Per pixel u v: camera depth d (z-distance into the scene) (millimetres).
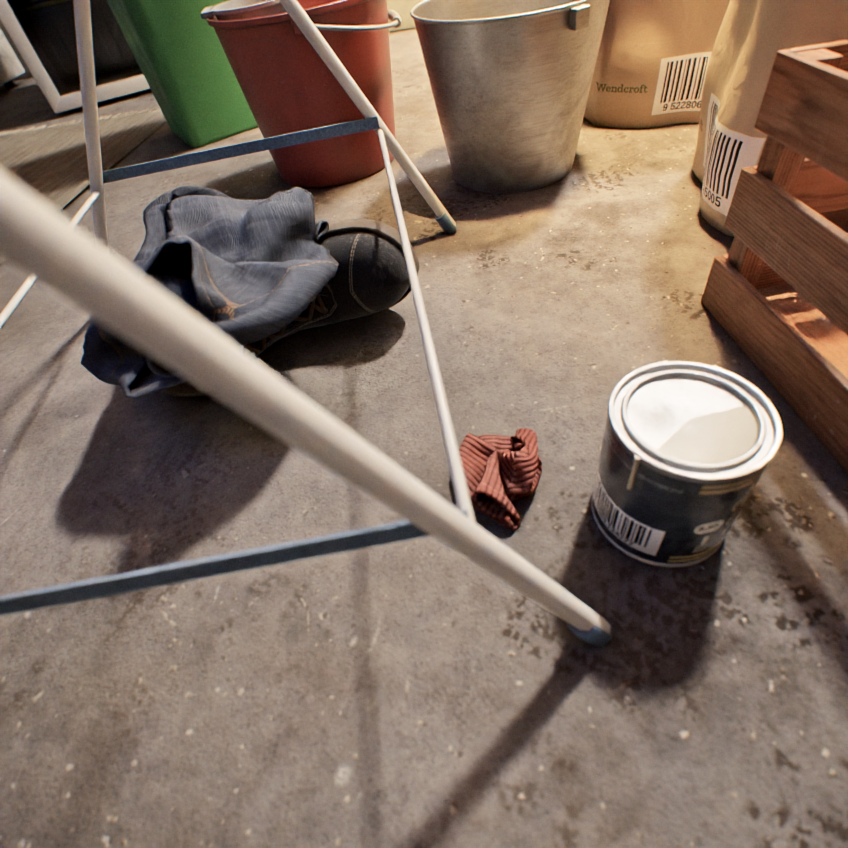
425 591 405
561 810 302
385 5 843
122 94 1691
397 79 1420
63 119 1649
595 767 314
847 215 617
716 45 686
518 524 429
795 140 413
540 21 649
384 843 303
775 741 310
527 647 367
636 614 371
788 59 404
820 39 507
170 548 465
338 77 615
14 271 912
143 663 396
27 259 112
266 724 355
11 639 425
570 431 494
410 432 521
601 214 765
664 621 365
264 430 551
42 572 466
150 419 589
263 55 797
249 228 510
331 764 334
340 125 651
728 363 526
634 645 358
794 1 499
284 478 503
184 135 1236
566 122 778
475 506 446
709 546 374
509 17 642
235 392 148
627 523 376
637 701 334
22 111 1826
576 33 678
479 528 241
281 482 500
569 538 419
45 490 536
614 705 335
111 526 491
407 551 431
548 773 315
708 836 285
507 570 257
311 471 504
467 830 301
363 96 636
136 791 338
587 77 752
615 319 597
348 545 246
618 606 377
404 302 677
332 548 246
